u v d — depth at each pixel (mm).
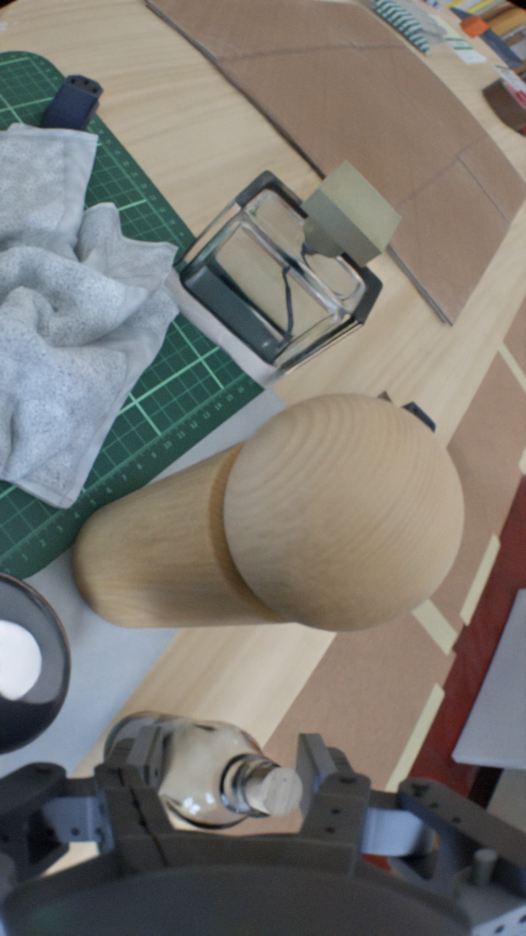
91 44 341
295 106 445
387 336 423
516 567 1790
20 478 223
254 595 164
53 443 221
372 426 135
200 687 262
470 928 77
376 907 54
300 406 148
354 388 383
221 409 311
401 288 456
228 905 51
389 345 421
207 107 389
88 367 211
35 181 265
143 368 257
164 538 178
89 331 233
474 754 1340
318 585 132
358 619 138
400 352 427
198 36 404
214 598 168
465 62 913
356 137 487
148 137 344
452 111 686
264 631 291
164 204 330
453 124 664
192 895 53
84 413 227
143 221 317
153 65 371
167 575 180
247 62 429
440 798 128
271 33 477
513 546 1811
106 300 230
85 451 255
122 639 247
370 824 133
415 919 53
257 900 52
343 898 54
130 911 50
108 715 233
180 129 364
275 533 133
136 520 197
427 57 767
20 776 126
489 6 1819
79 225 260
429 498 132
